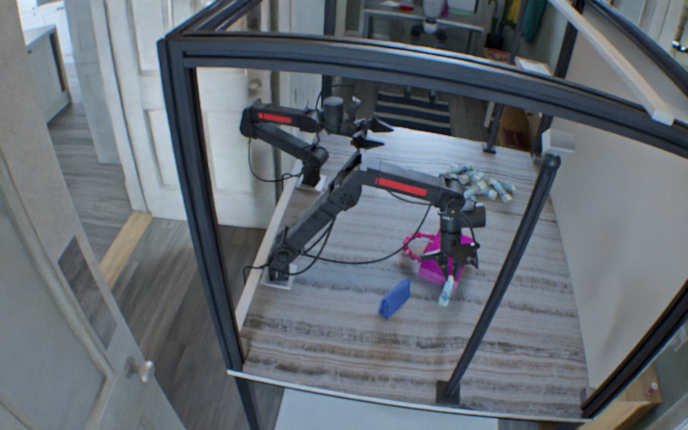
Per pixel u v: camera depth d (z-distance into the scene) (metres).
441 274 1.298
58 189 0.666
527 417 1.044
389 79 0.511
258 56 0.523
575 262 1.344
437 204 1.062
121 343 0.966
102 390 0.896
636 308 0.920
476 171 1.731
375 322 1.223
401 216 1.519
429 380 1.107
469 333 1.209
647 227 0.911
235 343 1.009
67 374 0.765
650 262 0.881
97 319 0.847
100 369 0.893
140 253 2.564
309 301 1.260
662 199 0.846
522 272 1.373
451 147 1.838
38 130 0.579
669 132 0.462
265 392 2.024
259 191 2.526
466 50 4.352
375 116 1.391
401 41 4.831
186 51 0.527
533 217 0.656
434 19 3.455
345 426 1.698
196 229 0.754
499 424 1.947
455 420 1.726
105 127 2.952
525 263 1.401
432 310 1.258
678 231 0.770
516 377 1.115
